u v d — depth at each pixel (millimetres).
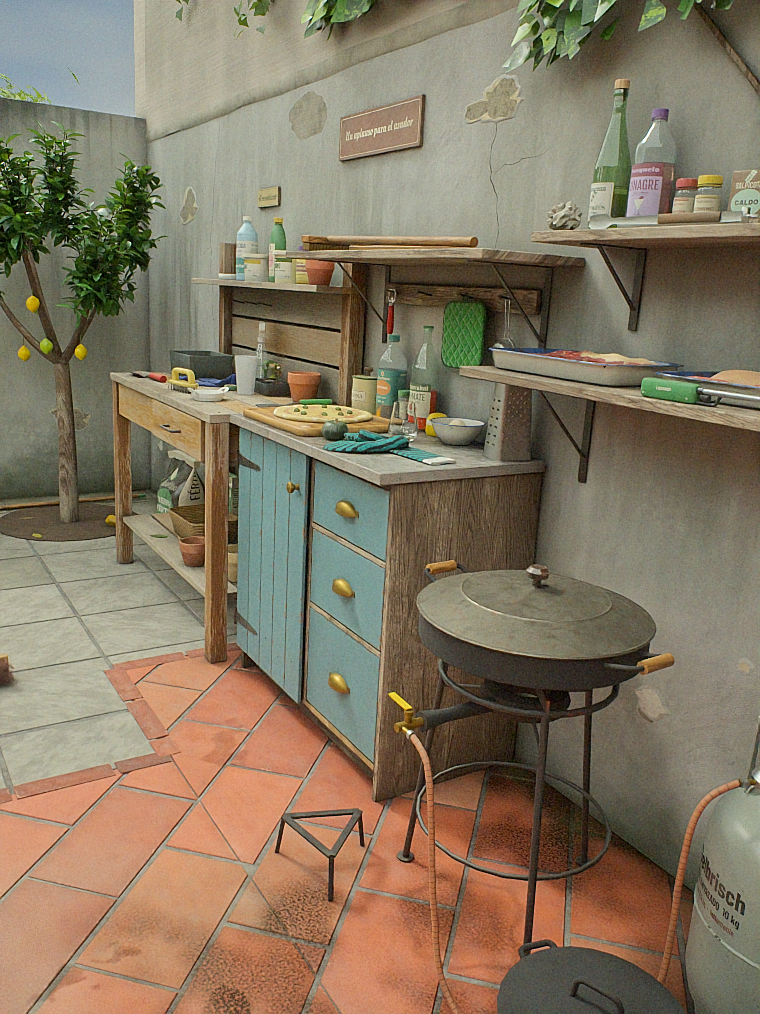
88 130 4559
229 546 3072
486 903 1821
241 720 2522
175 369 3176
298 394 3043
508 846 2013
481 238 2331
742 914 1387
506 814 2137
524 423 2139
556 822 2116
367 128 2756
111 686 2683
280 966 1621
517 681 1485
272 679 2769
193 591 3537
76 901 1758
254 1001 1539
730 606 1750
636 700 1990
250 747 2377
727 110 1662
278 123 3325
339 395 2944
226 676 2796
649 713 1958
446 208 2454
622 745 2040
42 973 1573
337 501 2192
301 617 2396
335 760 2337
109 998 1528
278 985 1577
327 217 3054
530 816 2135
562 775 2232
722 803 1492
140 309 4925
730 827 1428
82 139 4554
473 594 1643
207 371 3578
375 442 2135
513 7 2149
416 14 2493
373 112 2718
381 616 2050
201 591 2945
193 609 3345
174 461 4155
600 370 1652
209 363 3571
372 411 2747
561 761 2231
